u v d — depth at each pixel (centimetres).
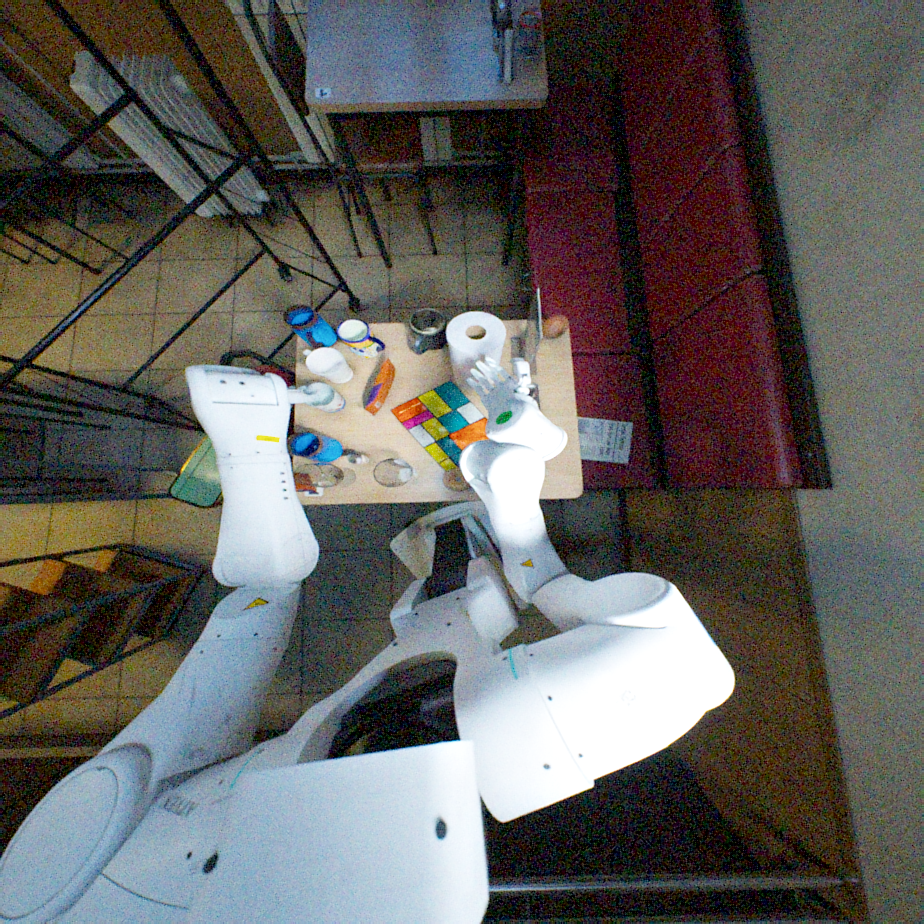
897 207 51.2
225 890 12.2
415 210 174.2
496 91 95.0
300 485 70.3
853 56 56.1
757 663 80.2
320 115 139.8
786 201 68.7
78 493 154.3
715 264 79.7
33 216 172.1
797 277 67.1
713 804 98.6
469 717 19.8
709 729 98.3
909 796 52.8
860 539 58.0
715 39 79.2
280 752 21.9
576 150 124.1
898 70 50.4
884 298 53.3
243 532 36.2
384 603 147.3
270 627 33.8
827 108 60.3
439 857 12.3
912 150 49.3
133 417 109.5
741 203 73.4
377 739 20.4
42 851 19.6
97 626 122.1
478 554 83.8
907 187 50.0
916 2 48.2
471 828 13.7
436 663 28.7
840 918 62.3
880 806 56.7
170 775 22.8
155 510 153.1
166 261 170.5
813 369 64.7
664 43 94.9
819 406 63.9
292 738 23.1
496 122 151.2
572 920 62.9
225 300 167.4
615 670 20.1
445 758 15.0
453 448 80.8
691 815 94.9
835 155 59.4
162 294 167.9
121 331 165.3
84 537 151.5
